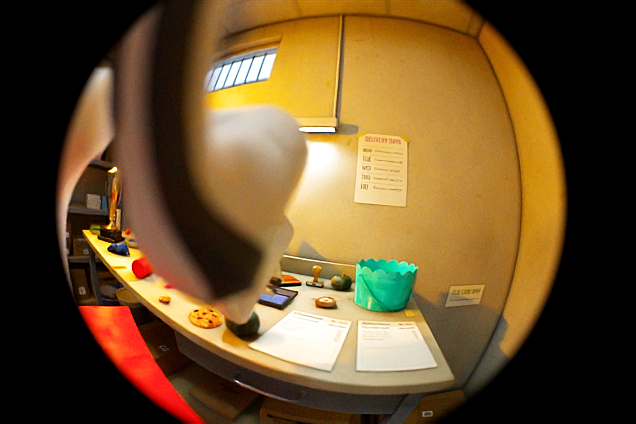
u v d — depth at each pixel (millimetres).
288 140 159
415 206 789
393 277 506
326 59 946
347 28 939
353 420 494
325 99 923
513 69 473
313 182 900
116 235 631
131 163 59
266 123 151
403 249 786
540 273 386
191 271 85
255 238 113
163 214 70
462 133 749
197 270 85
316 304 536
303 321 431
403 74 838
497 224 670
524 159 586
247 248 103
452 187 751
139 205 70
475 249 695
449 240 736
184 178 67
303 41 998
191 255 81
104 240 564
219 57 1256
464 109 748
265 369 246
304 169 185
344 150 880
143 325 877
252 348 291
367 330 396
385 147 837
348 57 917
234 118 150
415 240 777
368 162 849
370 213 833
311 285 720
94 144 107
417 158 801
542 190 447
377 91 865
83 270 822
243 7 871
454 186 749
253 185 118
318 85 940
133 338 188
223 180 96
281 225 354
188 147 64
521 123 560
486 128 710
